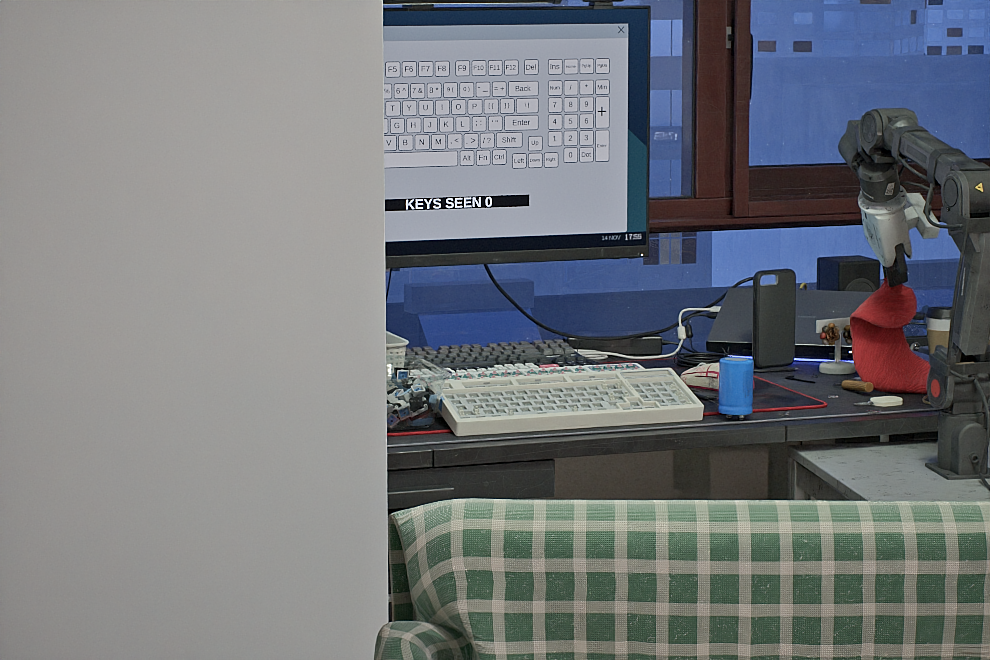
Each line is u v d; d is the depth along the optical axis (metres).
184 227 2.356
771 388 3.987
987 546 1.815
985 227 3.466
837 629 1.815
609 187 4.189
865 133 3.747
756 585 1.814
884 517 1.830
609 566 1.816
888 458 3.684
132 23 2.314
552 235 4.168
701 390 3.970
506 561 1.820
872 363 3.959
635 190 4.205
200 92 2.343
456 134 4.089
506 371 3.888
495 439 3.597
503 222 4.137
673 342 4.401
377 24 2.388
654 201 4.673
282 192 2.381
